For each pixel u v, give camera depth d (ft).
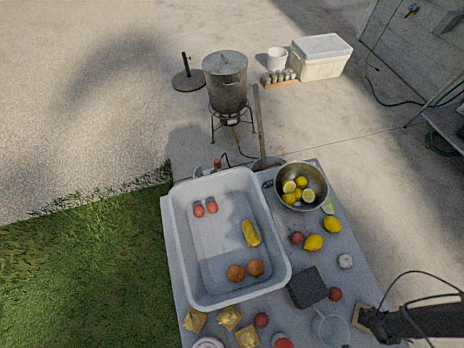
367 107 7.103
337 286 2.355
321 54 6.674
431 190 5.512
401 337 1.639
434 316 1.471
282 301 2.310
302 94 7.417
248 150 6.275
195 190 2.701
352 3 11.316
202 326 2.177
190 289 2.022
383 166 5.924
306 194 2.747
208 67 4.453
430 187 5.557
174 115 7.066
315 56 6.684
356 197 5.488
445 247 4.774
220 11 11.112
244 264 2.505
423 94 7.188
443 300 4.258
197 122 6.865
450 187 5.540
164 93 7.659
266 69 8.180
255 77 7.930
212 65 4.465
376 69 8.133
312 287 2.114
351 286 2.346
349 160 6.043
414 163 5.953
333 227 2.525
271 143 6.377
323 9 11.021
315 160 3.183
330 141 6.381
